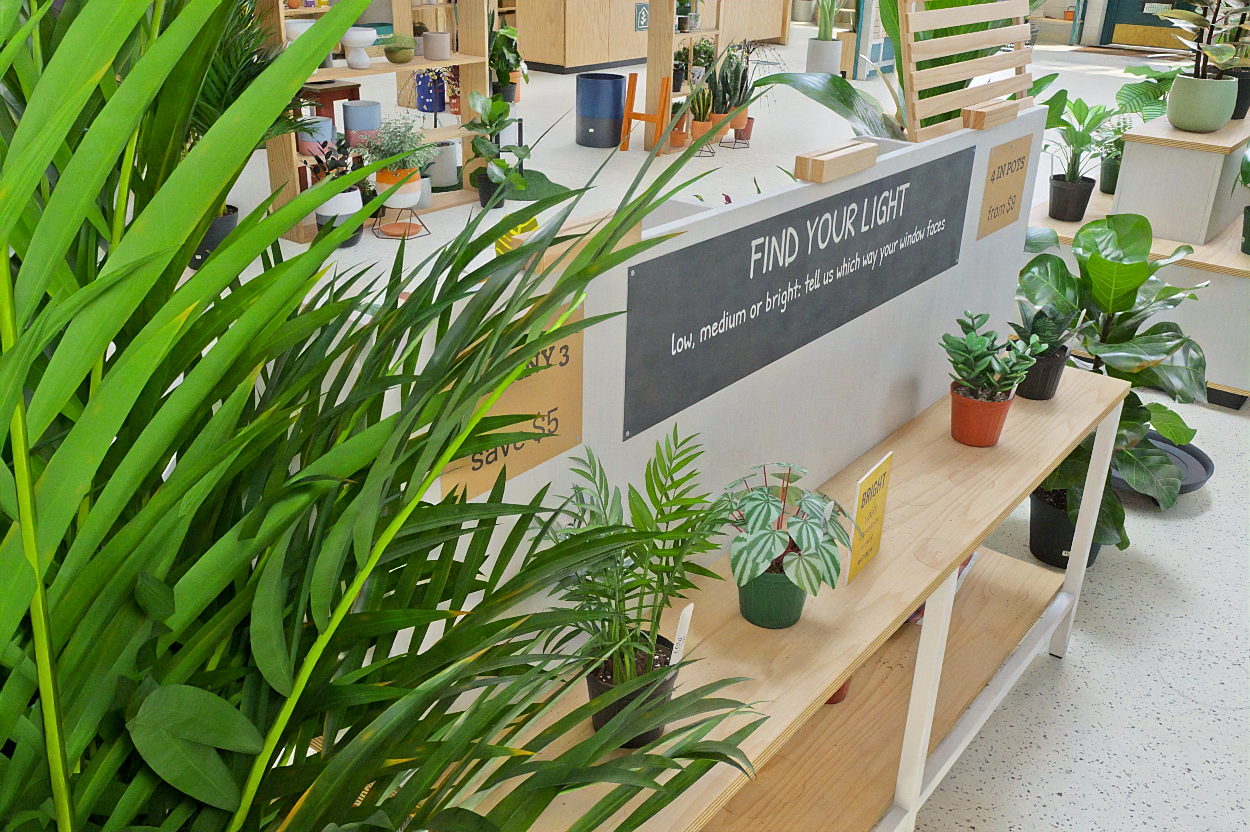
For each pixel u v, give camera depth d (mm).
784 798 1728
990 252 2032
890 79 10423
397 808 590
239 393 532
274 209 5052
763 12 12324
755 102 8985
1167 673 2334
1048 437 1896
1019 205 2083
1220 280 3467
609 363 1188
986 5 1868
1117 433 2410
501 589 715
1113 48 13373
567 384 1137
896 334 1788
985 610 2209
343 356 948
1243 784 2040
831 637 1359
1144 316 2509
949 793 1999
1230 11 3594
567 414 1151
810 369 1576
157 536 540
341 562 580
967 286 1985
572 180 6302
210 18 643
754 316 1405
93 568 520
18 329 403
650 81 6924
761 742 1185
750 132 7514
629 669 1127
